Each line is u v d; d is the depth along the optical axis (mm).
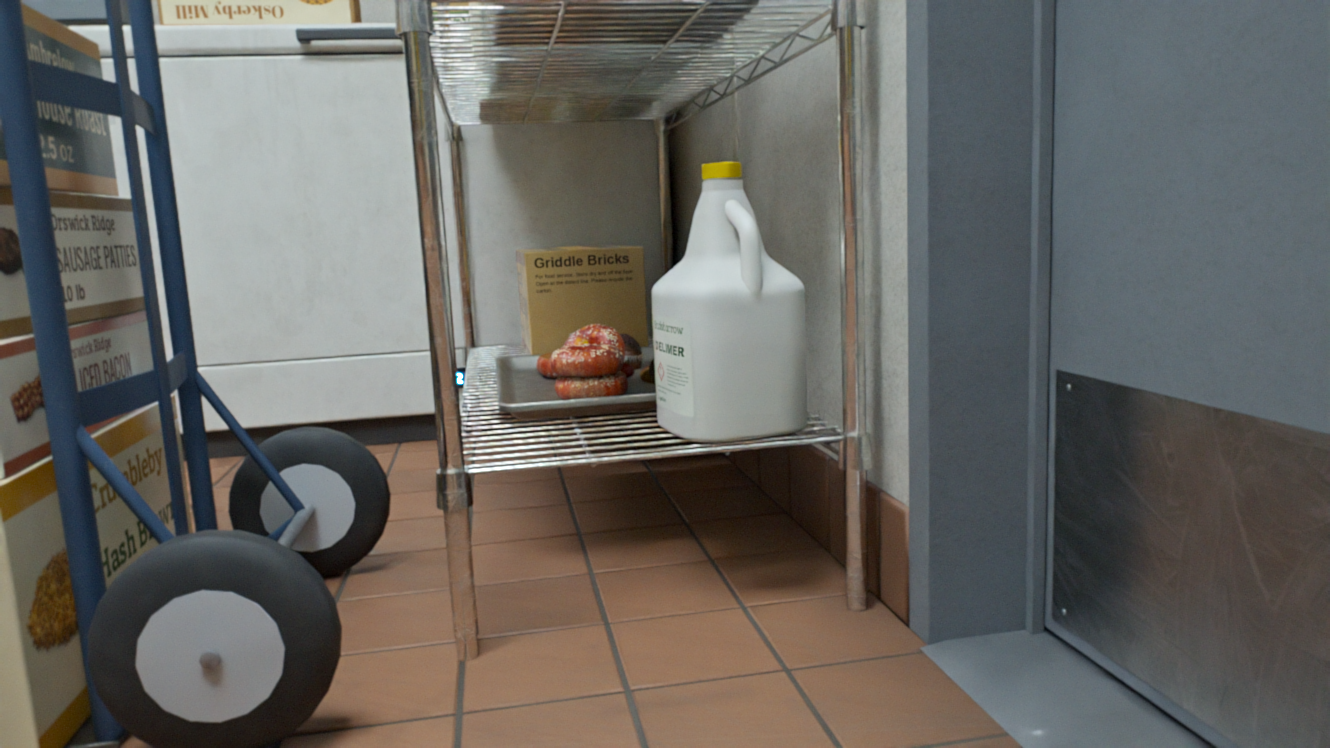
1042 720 793
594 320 1649
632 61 1277
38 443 821
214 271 1871
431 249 898
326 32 1813
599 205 1988
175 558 762
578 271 1631
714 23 1065
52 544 826
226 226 1863
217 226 1860
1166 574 771
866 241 1037
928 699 846
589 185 1978
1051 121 876
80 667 862
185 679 771
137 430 1039
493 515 1458
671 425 1050
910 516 967
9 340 787
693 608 1070
